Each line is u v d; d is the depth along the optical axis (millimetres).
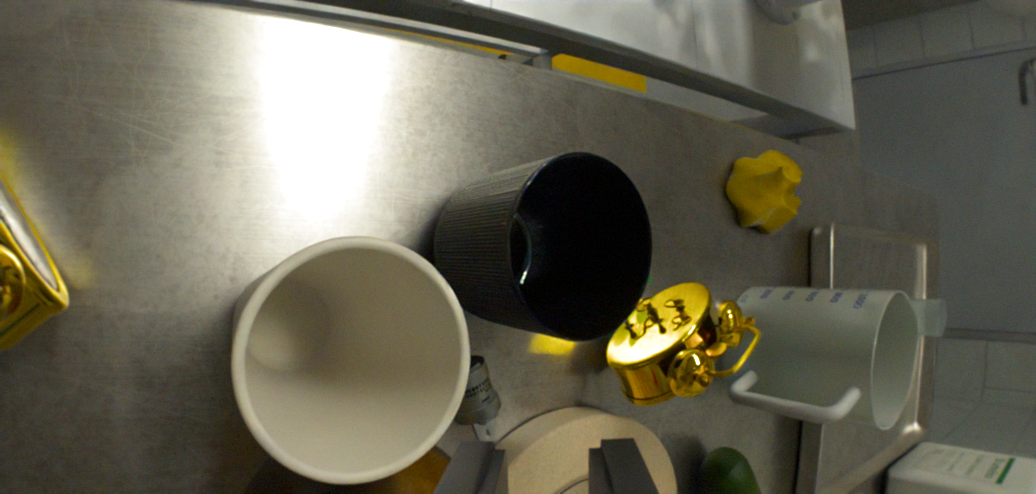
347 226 294
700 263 454
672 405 435
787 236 535
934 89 1720
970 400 1595
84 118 219
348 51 293
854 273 625
